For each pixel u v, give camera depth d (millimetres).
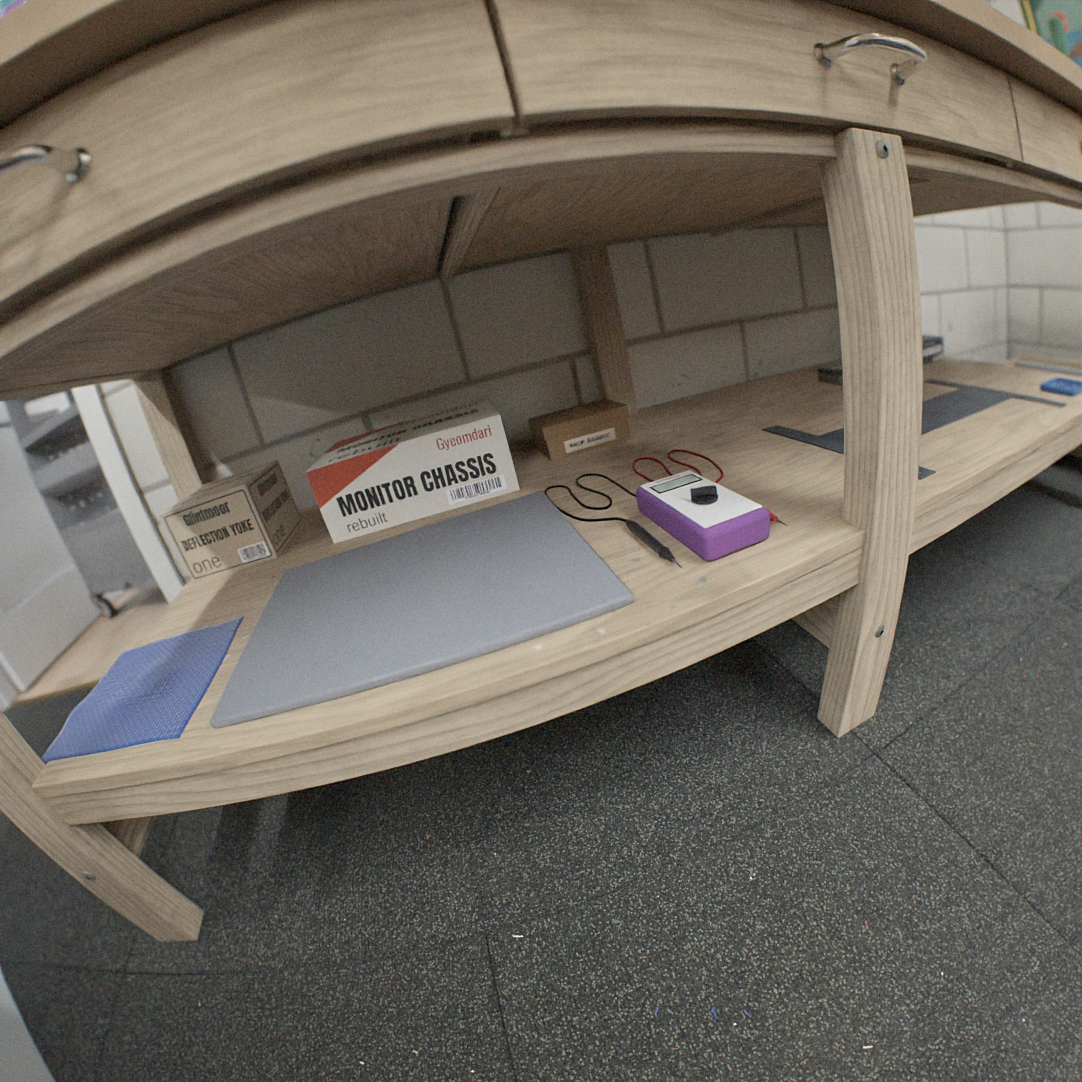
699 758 531
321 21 165
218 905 421
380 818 542
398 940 382
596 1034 270
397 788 587
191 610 573
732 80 221
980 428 514
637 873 414
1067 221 896
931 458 475
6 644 961
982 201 589
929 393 702
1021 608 537
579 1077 237
